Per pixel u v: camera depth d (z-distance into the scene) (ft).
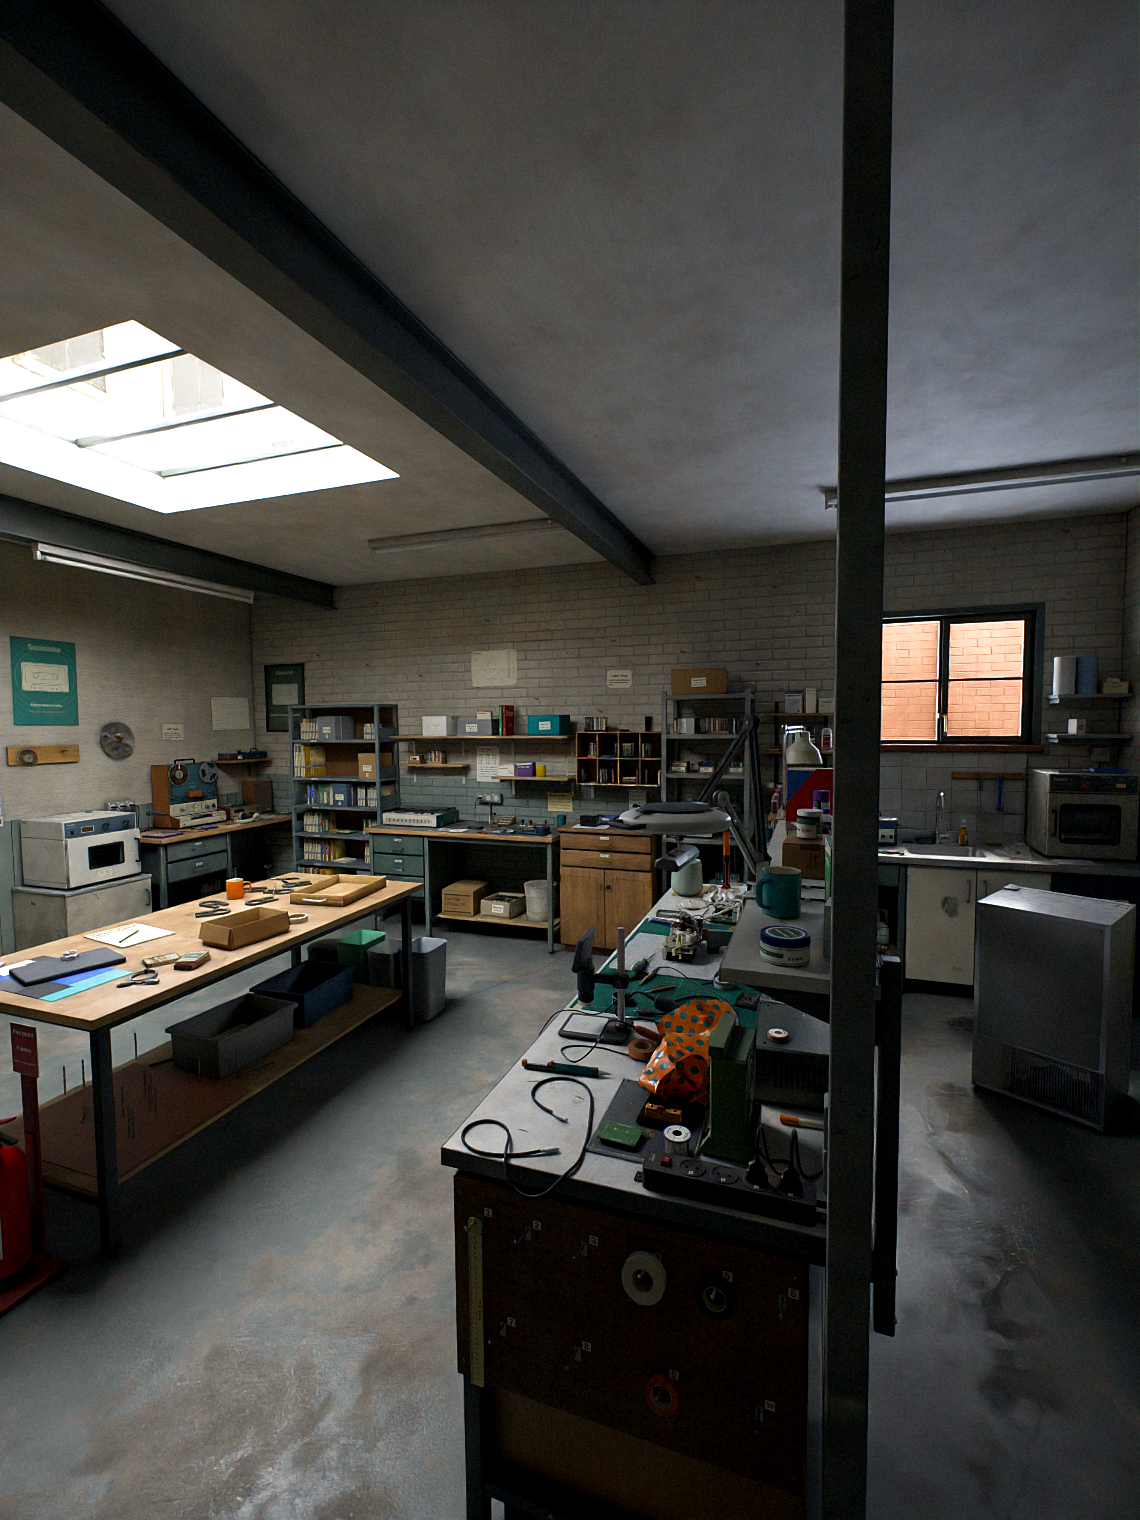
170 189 4.258
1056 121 4.576
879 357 2.986
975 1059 10.006
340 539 14.770
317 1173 8.273
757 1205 3.683
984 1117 9.305
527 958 15.739
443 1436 5.209
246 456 12.004
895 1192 3.438
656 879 15.594
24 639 15.023
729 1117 4.114
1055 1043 9.233
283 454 11.739
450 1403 5.461
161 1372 5.745
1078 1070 9.043
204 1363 5.823
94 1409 5.439
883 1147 3.444
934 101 4.420
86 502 12.175
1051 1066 9.276
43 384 9.296
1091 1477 4.887
